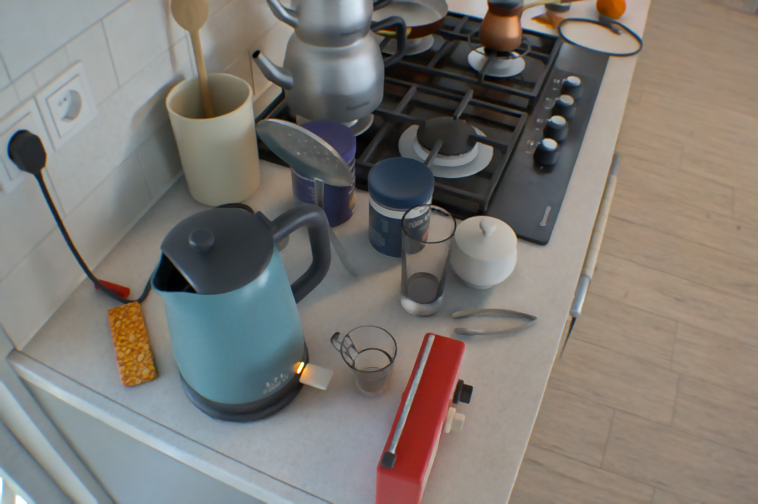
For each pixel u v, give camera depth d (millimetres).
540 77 1176
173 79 929
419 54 1262
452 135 1040
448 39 1259
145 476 865
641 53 3073
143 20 825
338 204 912
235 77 926
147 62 862
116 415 733
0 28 620
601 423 1723
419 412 635
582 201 993
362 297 860
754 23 3390
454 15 1343
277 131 647
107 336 809
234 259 613
